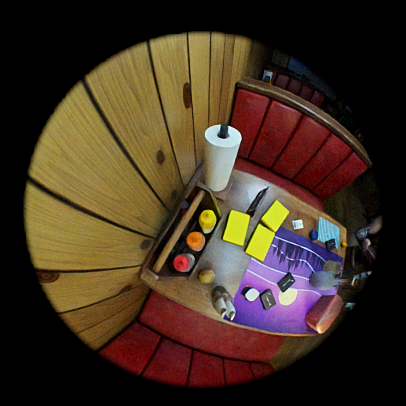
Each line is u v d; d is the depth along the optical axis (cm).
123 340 38.7
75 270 17.4
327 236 52.5
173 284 47.4
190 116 36.2
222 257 51.4
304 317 38.5
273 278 47.3
